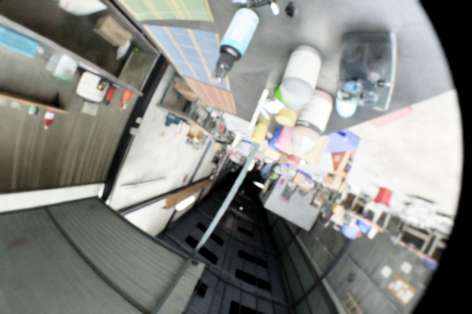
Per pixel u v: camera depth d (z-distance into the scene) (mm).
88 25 1142
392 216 2720
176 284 1250
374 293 1928
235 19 196
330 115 335
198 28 305
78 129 1650
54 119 1334
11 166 1072
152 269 1447
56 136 1431
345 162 1706
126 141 2307
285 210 8356
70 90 1352
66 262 1069
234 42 194
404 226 2008
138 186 3184
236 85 526
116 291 1012
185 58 494
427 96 77
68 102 1394
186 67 572
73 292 843
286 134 605
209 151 7994
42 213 1496
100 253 1380
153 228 6030
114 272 1215
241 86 512
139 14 319
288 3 141
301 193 7852
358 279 2810
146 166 3428
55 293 753
